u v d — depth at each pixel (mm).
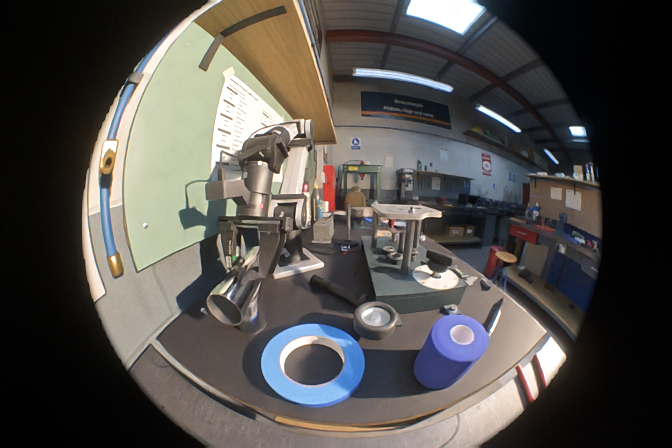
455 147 2898
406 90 2653
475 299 237
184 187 191
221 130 260
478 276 318
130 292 65
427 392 93
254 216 232
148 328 77
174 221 173
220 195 156
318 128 948
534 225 847
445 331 119
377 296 234
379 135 2964
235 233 239
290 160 446
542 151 2364
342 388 106
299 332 187
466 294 261
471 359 75
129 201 72
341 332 191
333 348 177
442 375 88
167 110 98
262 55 236
